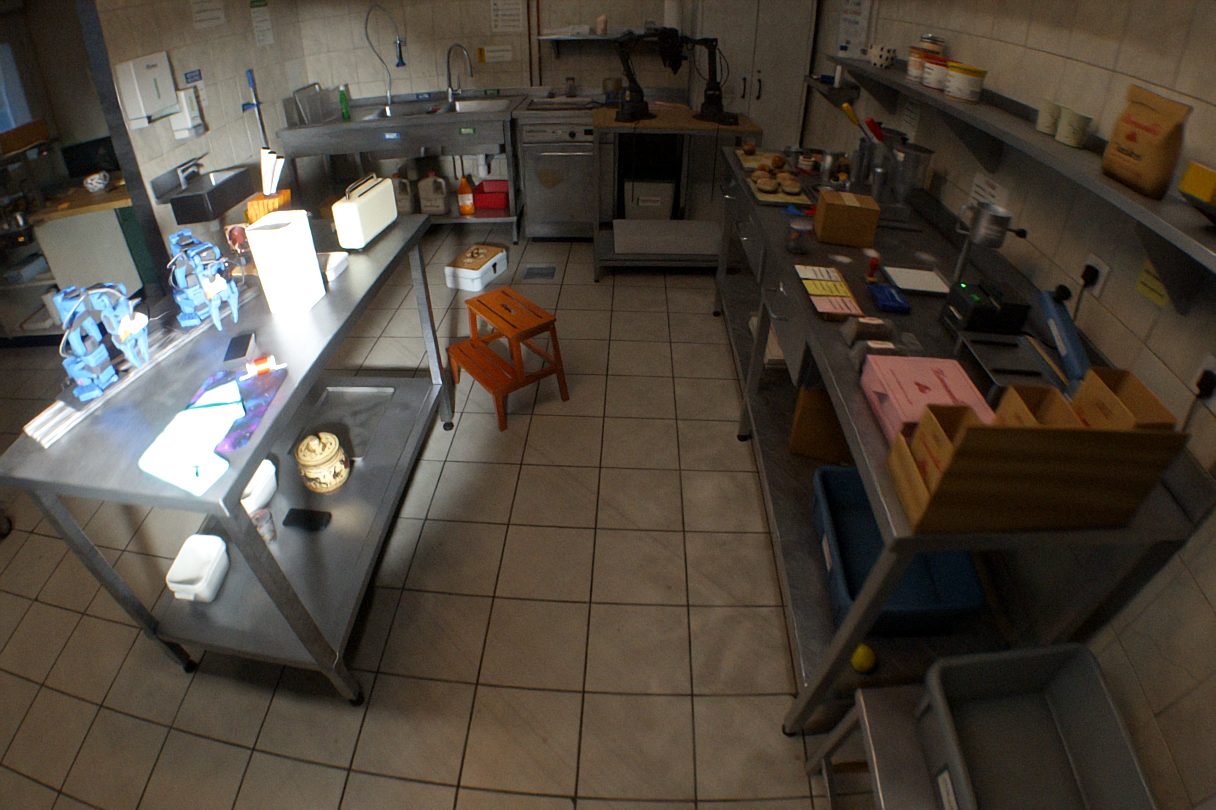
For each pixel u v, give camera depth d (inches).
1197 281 31.55
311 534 65.06
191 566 58.64
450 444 91.76
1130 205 29.27
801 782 52.18
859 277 59.59
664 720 58.15
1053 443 27.90
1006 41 52.89
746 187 82.38
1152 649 34.81
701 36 121.21
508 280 135.48
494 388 89.72
